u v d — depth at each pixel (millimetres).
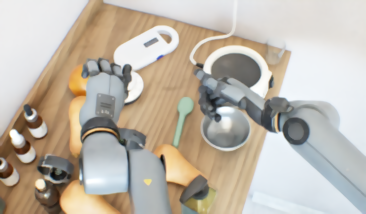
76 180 843
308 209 1699
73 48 1076
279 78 1022
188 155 925
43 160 864
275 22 1015
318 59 1060
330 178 698
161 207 670
